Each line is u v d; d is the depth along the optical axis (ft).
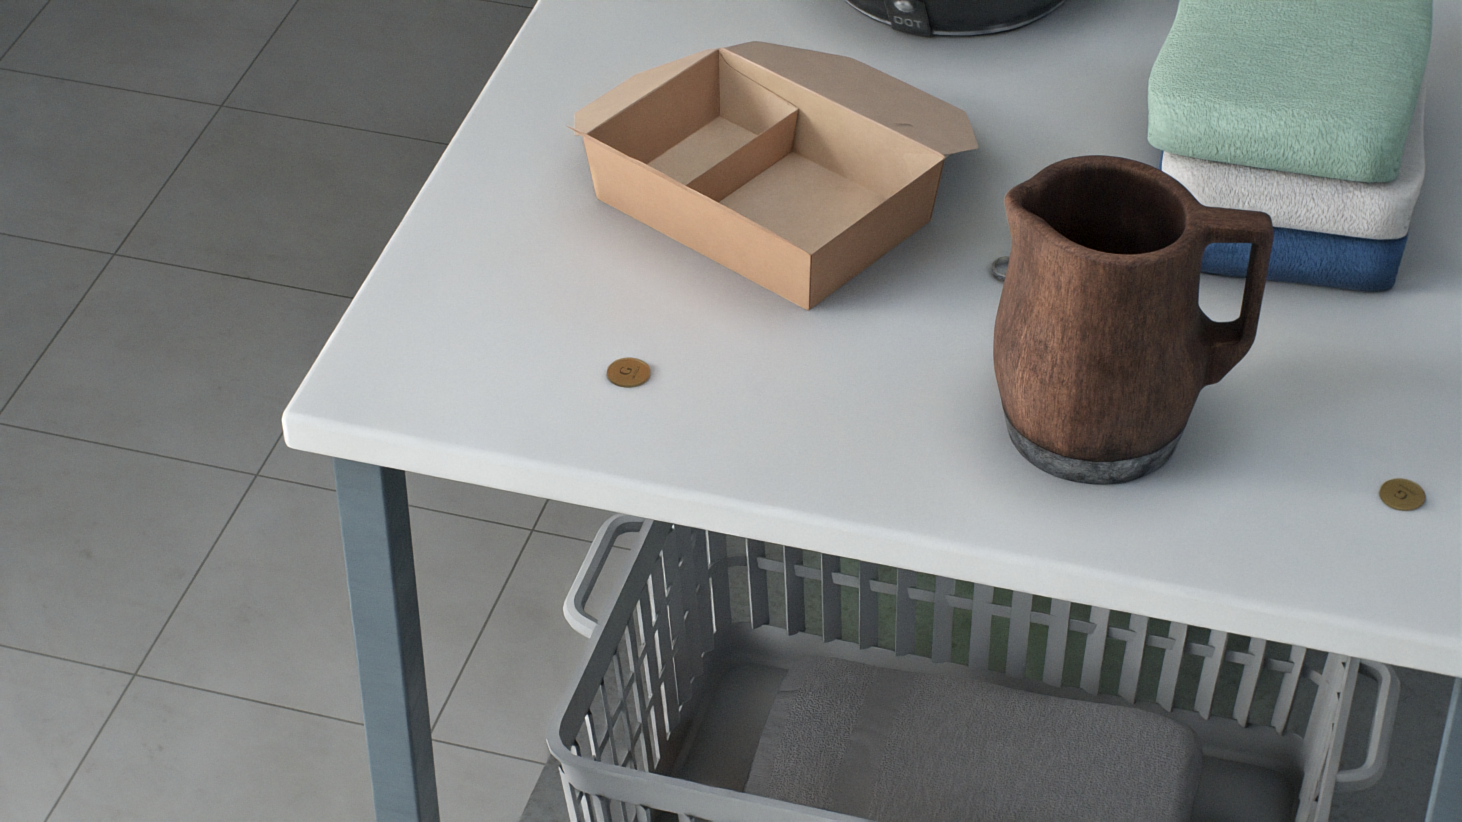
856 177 7.051
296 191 11.755
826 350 6.616
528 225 6.955
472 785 9.465
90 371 10.964
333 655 9.890
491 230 6.942
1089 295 5.972
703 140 7.188
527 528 10.331
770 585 9.082
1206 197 6.619
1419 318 6.682
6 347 11.069
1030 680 8.600
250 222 11.611
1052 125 7.228
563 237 6.921
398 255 6.877
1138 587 6.083
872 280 6.796
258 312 11.206
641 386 6.532
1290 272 6.723
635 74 7.217
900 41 7.495
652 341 6.643
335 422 6.455
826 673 8.372
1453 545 6.144
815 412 6.464
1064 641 8.477
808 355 6.604
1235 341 6.202
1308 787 8.075
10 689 9.786
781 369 6.570
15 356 11.030
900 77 7.380
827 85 7.093
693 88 7.149
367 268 11.395
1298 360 6.579
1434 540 6.155
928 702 8.294
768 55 7.191
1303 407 6.463
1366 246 6.657
